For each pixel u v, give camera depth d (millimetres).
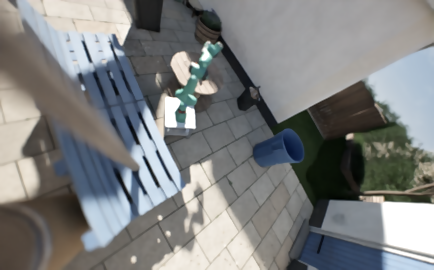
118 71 1406
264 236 2031
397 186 4207
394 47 1297
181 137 1961
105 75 1317
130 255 1190
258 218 2100
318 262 1941
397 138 6753
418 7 1089
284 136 2358
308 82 2140
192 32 3063
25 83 142
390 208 1967
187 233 1526
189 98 1329
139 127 1322
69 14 1710
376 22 1326
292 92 2420
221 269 1545
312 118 4867
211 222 1718
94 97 1192
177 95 1292
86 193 740
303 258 2129
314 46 1873
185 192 1704
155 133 1387
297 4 1811
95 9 1960
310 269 1833
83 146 915
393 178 4285
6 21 103
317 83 2041
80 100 233
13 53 117
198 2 3279
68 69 1150
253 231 1968
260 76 2811
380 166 5086
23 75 136
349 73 1685
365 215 2112
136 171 1206
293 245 2229
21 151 1050
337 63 1745
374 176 4947
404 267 1360
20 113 1127
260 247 1922
